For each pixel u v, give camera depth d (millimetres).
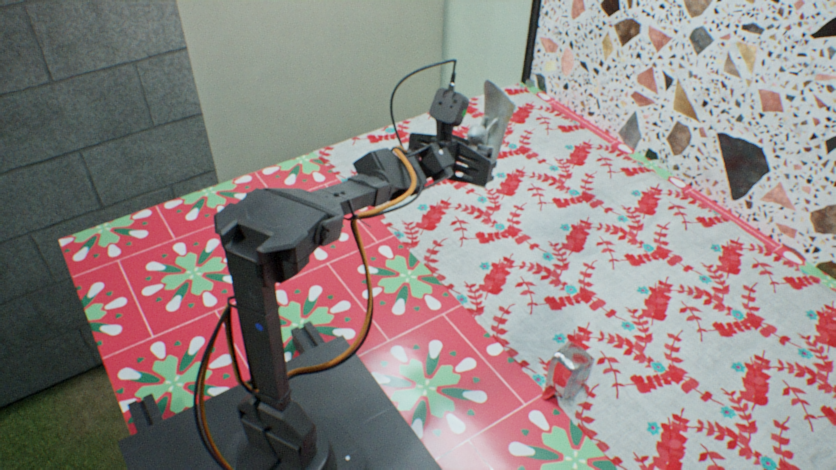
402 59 2137
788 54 1186
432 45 2175
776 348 1142
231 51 1779
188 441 940
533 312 1197
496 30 1930
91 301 1201
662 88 1458
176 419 967
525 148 1594
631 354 1128
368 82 2113
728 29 1269
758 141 1305
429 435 1006
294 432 764
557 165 1543
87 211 1810
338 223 663
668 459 980
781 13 1169
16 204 1682
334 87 2047
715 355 1128
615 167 1541
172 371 1087
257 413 779
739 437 1009
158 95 1733
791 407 1051
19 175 1643
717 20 1282
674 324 1180
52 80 1556
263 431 799
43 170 1671
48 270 1847
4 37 1443
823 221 1249
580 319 1184
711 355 1128
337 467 905
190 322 1167
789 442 1003
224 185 1468
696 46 1344
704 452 989
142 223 1367
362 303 1208
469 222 1383
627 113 1573
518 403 1052
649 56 1455
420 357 1118
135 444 935
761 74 1246
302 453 787
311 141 2121
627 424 1024
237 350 1123
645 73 1482
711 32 1303
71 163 1704
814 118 1190
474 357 1120
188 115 1817
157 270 1264
